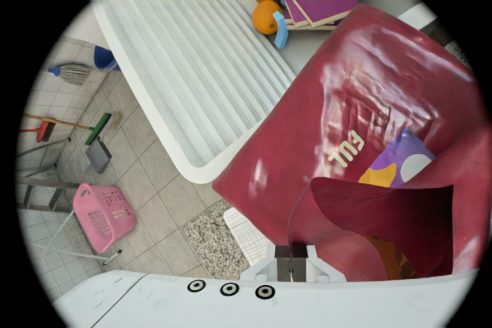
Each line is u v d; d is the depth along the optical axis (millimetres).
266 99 408
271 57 454
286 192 203
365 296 74
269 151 225
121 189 1623
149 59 344
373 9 181
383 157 198
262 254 267
